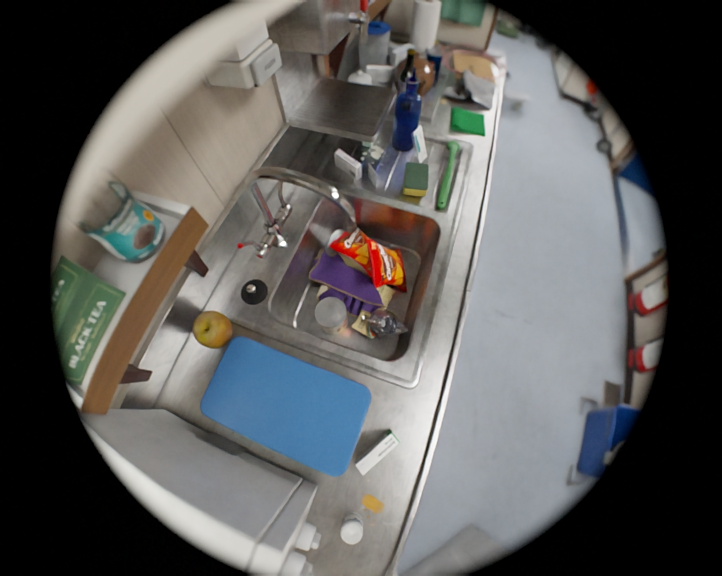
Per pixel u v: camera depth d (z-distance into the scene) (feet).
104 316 1.006
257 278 2.083
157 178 1.354
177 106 1.298
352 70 3.167
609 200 6.150
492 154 2.561
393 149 2.645
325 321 2.200
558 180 6.352
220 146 1.727
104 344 1.007
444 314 1.973
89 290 0.904
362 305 2.542
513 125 7.153
